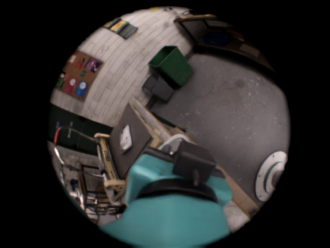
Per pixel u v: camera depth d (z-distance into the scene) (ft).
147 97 5.825
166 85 4.936
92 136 5.557
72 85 2.899
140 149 1.646
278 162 1.706
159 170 0.265
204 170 0.254
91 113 4.358
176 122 4.918
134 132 1.902
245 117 3.156
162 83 4.728
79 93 3.379
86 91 3.587
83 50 2.256
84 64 2.766
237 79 3.591
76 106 3.610
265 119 2.616
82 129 4.877
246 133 3.021
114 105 4.946
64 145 4.228
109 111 4.951
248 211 1.583
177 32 4.086
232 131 3.362
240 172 2.794
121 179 1.812
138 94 5.402
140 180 0.239
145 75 4.966
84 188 3.770
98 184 7.337
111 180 1.534
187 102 4.852
